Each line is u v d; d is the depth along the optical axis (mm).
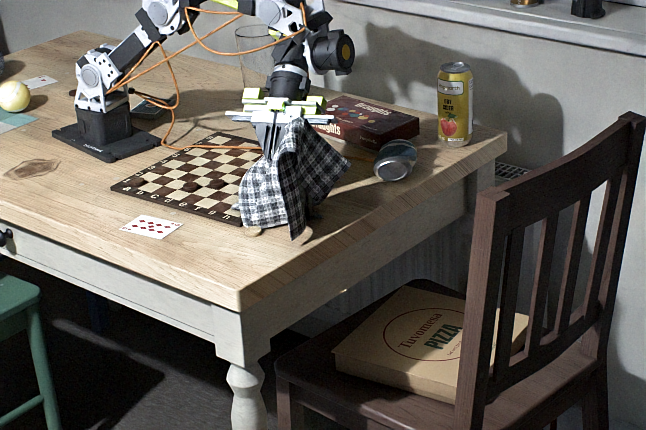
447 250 2729
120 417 2979
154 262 2039
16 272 3666
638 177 2471
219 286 1952
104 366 3185
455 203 2434
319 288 2159
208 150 2412
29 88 2802
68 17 3447
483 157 2394
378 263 2280
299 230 2054
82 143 2469
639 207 2494
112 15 3324
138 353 3232
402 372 2187
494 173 2477
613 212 2098
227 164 2347
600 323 2233
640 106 2411
